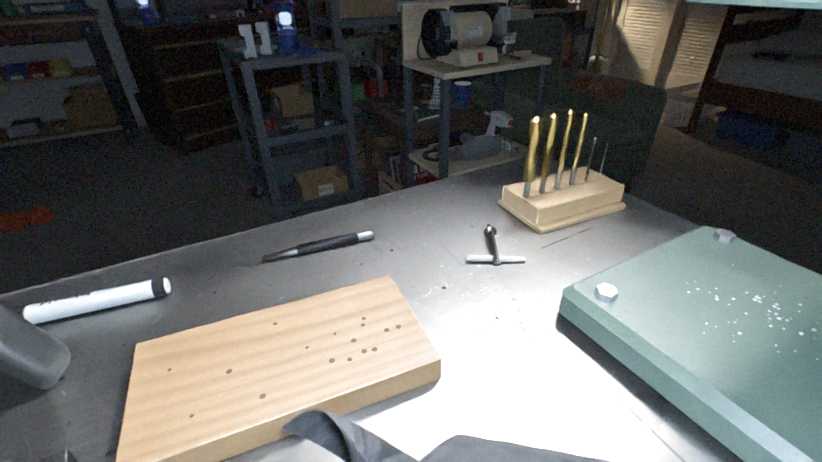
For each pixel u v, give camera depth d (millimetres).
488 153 1546
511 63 1385
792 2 148
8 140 2780
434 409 240
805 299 272
